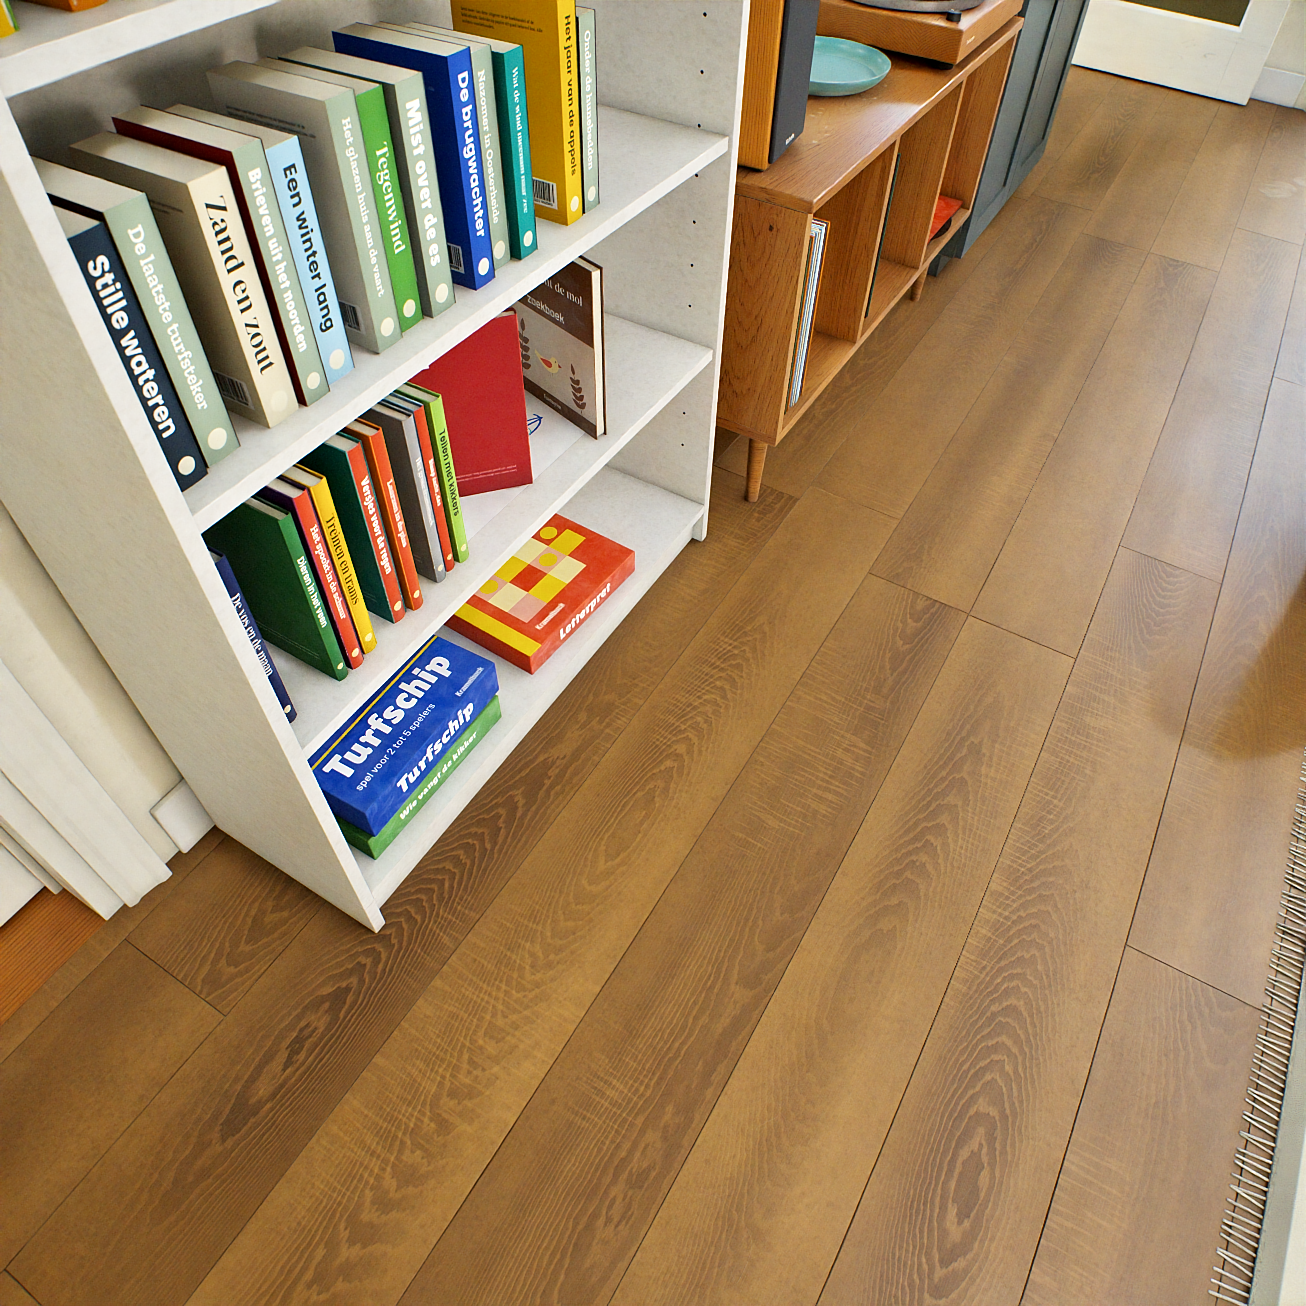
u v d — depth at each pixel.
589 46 0.906
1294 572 1.701
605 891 1.263
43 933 1.201
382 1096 1.086
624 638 1.558
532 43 0.879
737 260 1.378
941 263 2.374
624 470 1.695
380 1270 0.971
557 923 1.232
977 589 1.651
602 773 1.386
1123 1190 1.035
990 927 1.241
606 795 1.361
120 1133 1.049
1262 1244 0.994
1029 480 1.853
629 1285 0.969
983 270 2.412
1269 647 1.578
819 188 1.283
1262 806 1.371
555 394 1.276
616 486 1.675
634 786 1.372
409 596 1.032
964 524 1.762
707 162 1.155
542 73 0.895
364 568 0.986
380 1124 1.066
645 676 1.507
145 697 1.039
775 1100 1.094
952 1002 1.174
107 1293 0.947
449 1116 1.074
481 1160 1.045
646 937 1.222
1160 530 1.766
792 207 1.278
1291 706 1.495
